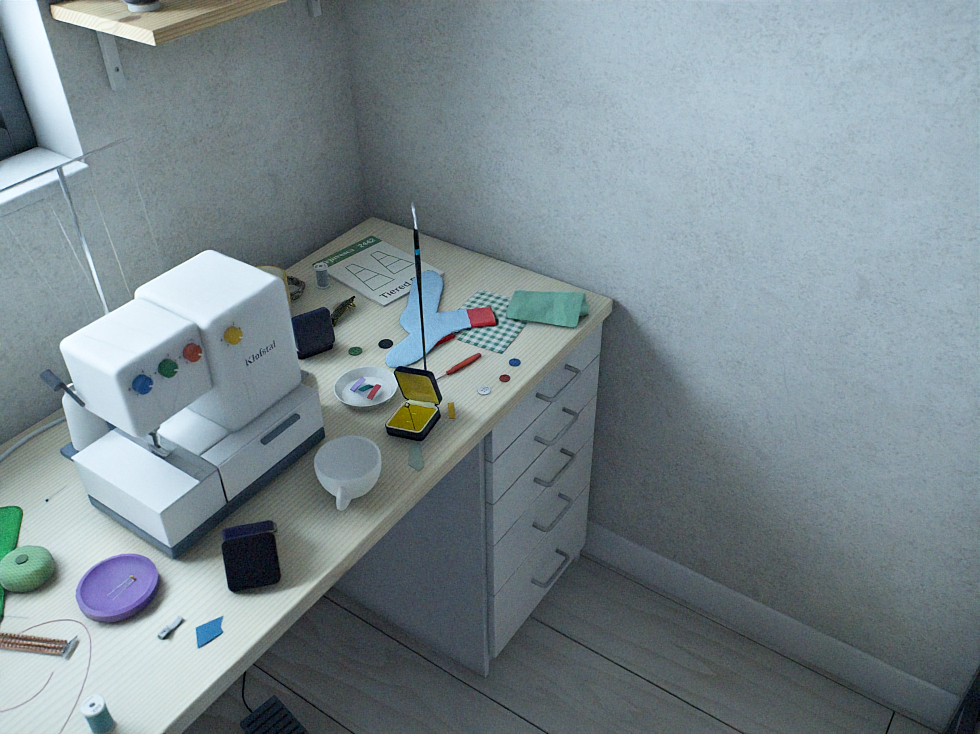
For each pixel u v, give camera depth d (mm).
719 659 1899
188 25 1180
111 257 1468
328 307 1659
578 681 1861
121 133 1405
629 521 1999
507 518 1626
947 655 1676
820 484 1642
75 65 1304
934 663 1704
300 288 1680
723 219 1476
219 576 1167
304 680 1870
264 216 1723
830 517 1668
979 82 1160
